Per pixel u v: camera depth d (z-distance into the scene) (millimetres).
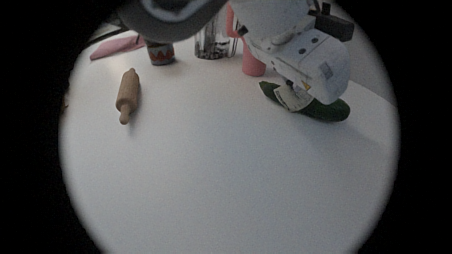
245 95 360
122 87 302
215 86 383
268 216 186
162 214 184
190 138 267
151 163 232
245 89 377
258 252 160
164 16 100
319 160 243
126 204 188
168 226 175
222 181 216
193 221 180
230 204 195
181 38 127
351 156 250
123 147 250
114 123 288
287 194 206
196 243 164
